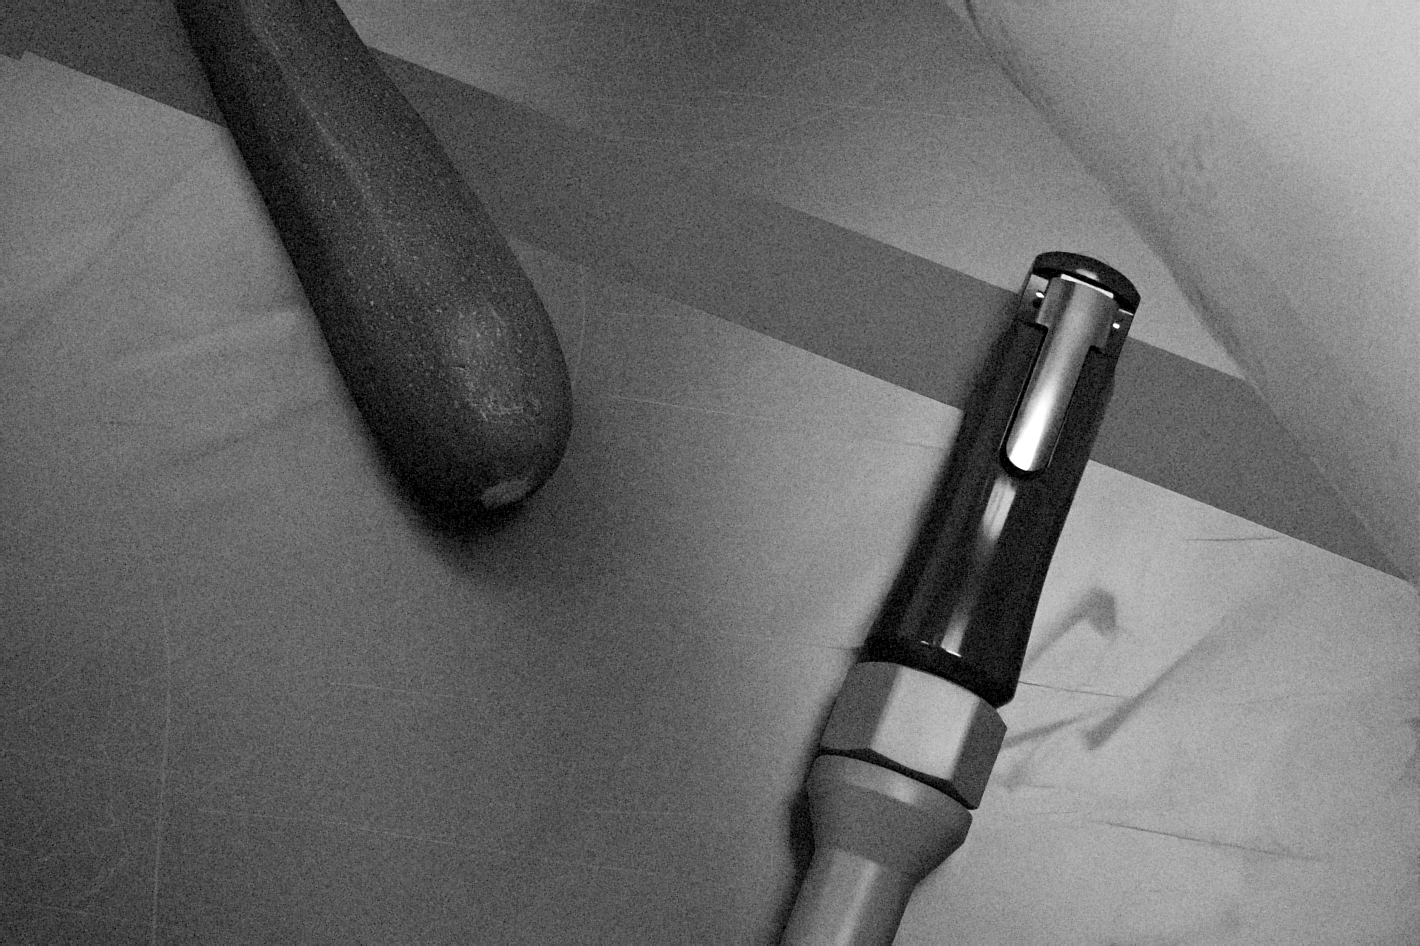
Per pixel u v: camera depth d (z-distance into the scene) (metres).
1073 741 0.711
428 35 0.748
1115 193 0.258
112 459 0.717
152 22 0.745
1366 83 0.210
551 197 0.739
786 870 0.700
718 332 0.732
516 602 0.713
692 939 0.694
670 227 0.738
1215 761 0.711
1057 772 0.709
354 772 0.700
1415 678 0.719
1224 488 0.728
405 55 0.747
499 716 0.705
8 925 0.688
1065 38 0.252
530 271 0.734
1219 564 0.723
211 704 0.703
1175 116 0.233
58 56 0.742
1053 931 0.699
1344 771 0.712
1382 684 0.718
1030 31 0.259
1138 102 0.240
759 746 0.707
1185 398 0.734
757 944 0.695
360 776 0.700
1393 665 0.719
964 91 0.752
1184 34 0.230
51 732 0.699
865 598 0.717
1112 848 0.705
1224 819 0.708
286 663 0.706
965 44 0.755
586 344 0.730
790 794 0.704
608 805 0.701
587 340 0.730
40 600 0.707
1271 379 0.234
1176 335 0.738
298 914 0.691
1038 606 0.719
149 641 0.706
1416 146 0.205
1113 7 0.241
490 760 0.703
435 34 0.749
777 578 0.717
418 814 0.699
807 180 0.743
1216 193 0.230
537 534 0.717
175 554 0.712
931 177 0.745
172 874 0.692
